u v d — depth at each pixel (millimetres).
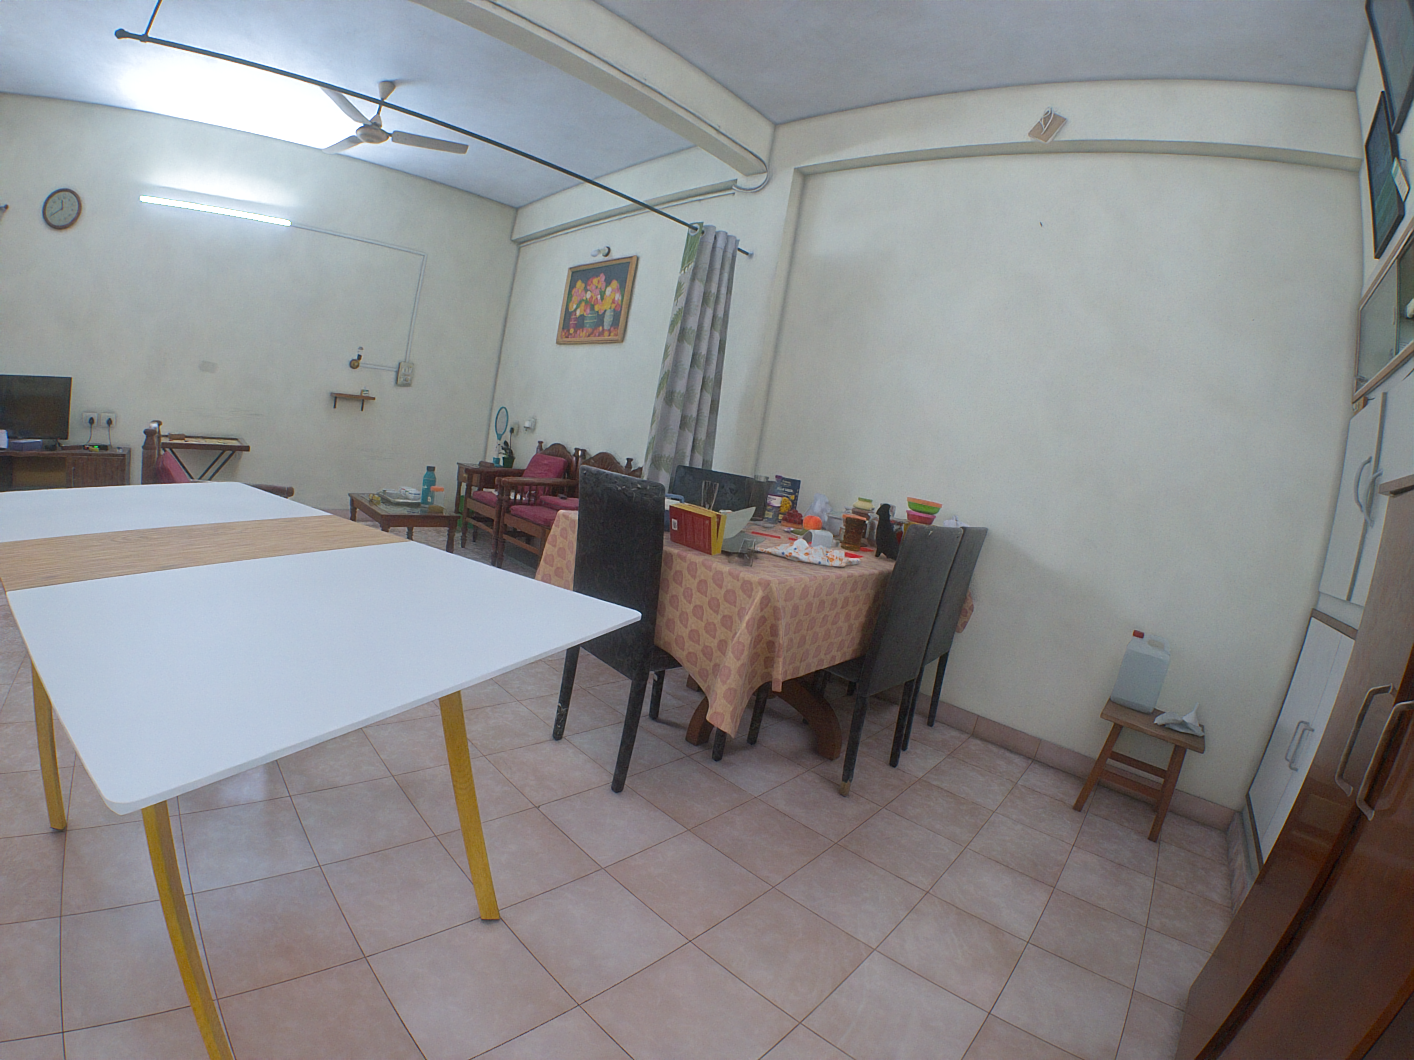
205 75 2263
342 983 846
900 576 1762
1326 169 1356
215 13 1723
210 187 3071
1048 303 2251
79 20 1373
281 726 421
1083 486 2212
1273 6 1008
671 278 3771
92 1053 474
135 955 692
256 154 3224
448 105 3027
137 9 1483
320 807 1317
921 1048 925
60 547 640
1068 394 2230
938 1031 968
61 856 796
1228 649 1819
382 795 1445
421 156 3813
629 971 1065
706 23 2136
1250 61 1312
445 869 1241
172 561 718
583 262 4430
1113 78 1793
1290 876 731
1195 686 1904
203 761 343
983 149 2301
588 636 801
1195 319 1842
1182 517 1942
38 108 1893
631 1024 932
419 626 709
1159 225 1884
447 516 3271
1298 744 1268
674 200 3724
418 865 1228
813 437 3096
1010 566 2435
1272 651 1699
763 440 3313
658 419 2976
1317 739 1183
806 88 2571
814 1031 964
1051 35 1684
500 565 4053
